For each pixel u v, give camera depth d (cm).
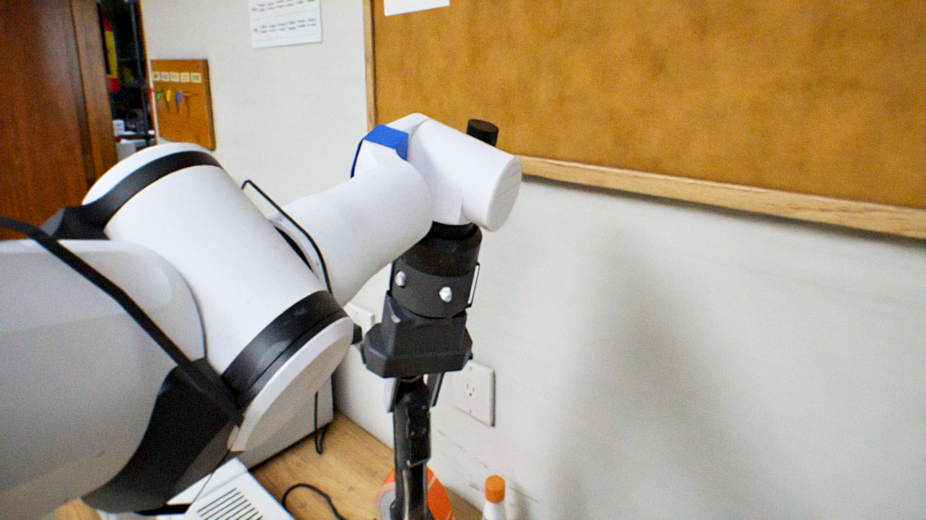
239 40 120.2
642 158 60.6
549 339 75.3
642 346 66.0
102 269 20.1
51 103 208.3
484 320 83.1
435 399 60.1
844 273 50.8
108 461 19.4
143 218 24.3
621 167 62.4
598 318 69.5
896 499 50.8
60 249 18.6
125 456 20.0
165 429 20.7
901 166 45.5
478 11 72.7
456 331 55.3
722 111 54.2
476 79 74.7
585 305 70.5
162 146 26.2
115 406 18.4
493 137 52.4
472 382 85.3
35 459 15.8
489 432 86.3
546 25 66.1
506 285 79.1
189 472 22.2
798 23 48.8
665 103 57.9
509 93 71.4
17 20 197.2
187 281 23.8
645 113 59.5
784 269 54.2
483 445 87.7
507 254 78.0
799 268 53.3
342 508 90.1
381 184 38.7
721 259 58.1
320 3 98.4
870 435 51.4
